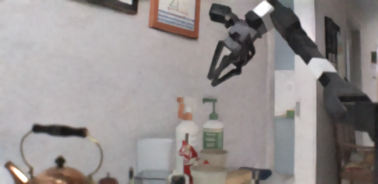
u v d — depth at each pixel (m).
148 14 1.046
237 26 0.642
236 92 1.501
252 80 1.648
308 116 2.521
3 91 0.628
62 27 0.774
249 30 0.704
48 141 0.711
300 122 2.547
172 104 1.115
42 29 0.725
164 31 1.108
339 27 3.439
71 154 0.761
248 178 0.883
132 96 0.961
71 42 0.794
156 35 1.073
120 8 0.923
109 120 0.878
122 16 0.950
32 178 0.512
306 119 2.525
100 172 0.831
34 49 0.703
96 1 0.850
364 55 5.074
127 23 0.966
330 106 0.521
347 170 2.552
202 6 1.314
